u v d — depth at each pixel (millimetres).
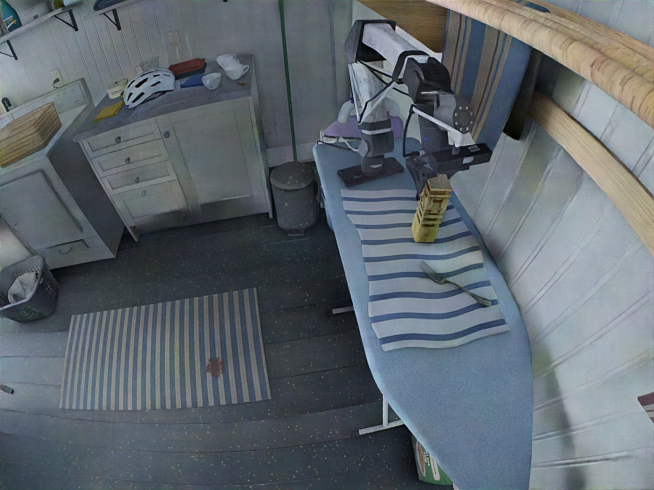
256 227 1968
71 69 1339
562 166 471
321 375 1389
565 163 462
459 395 511
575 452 432
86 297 1630
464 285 663
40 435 1042
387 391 529
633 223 314
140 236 1946
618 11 241
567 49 109
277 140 2207
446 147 524
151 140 1395
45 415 1124
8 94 1252
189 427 1206
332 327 1545
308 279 1724
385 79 1312
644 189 286
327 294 1664
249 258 1818
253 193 1822
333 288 1686
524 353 550
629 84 82
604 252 397
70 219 1425
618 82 87
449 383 528
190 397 1294
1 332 1402
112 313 1560
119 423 1173
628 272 345
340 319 1572
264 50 1649
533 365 615
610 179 347
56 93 1327
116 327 1505
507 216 687
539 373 590
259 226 1972
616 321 371
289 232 1877
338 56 1764
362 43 624
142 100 1245
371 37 585
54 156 1173
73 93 1377
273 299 1648
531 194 583
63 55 1247
